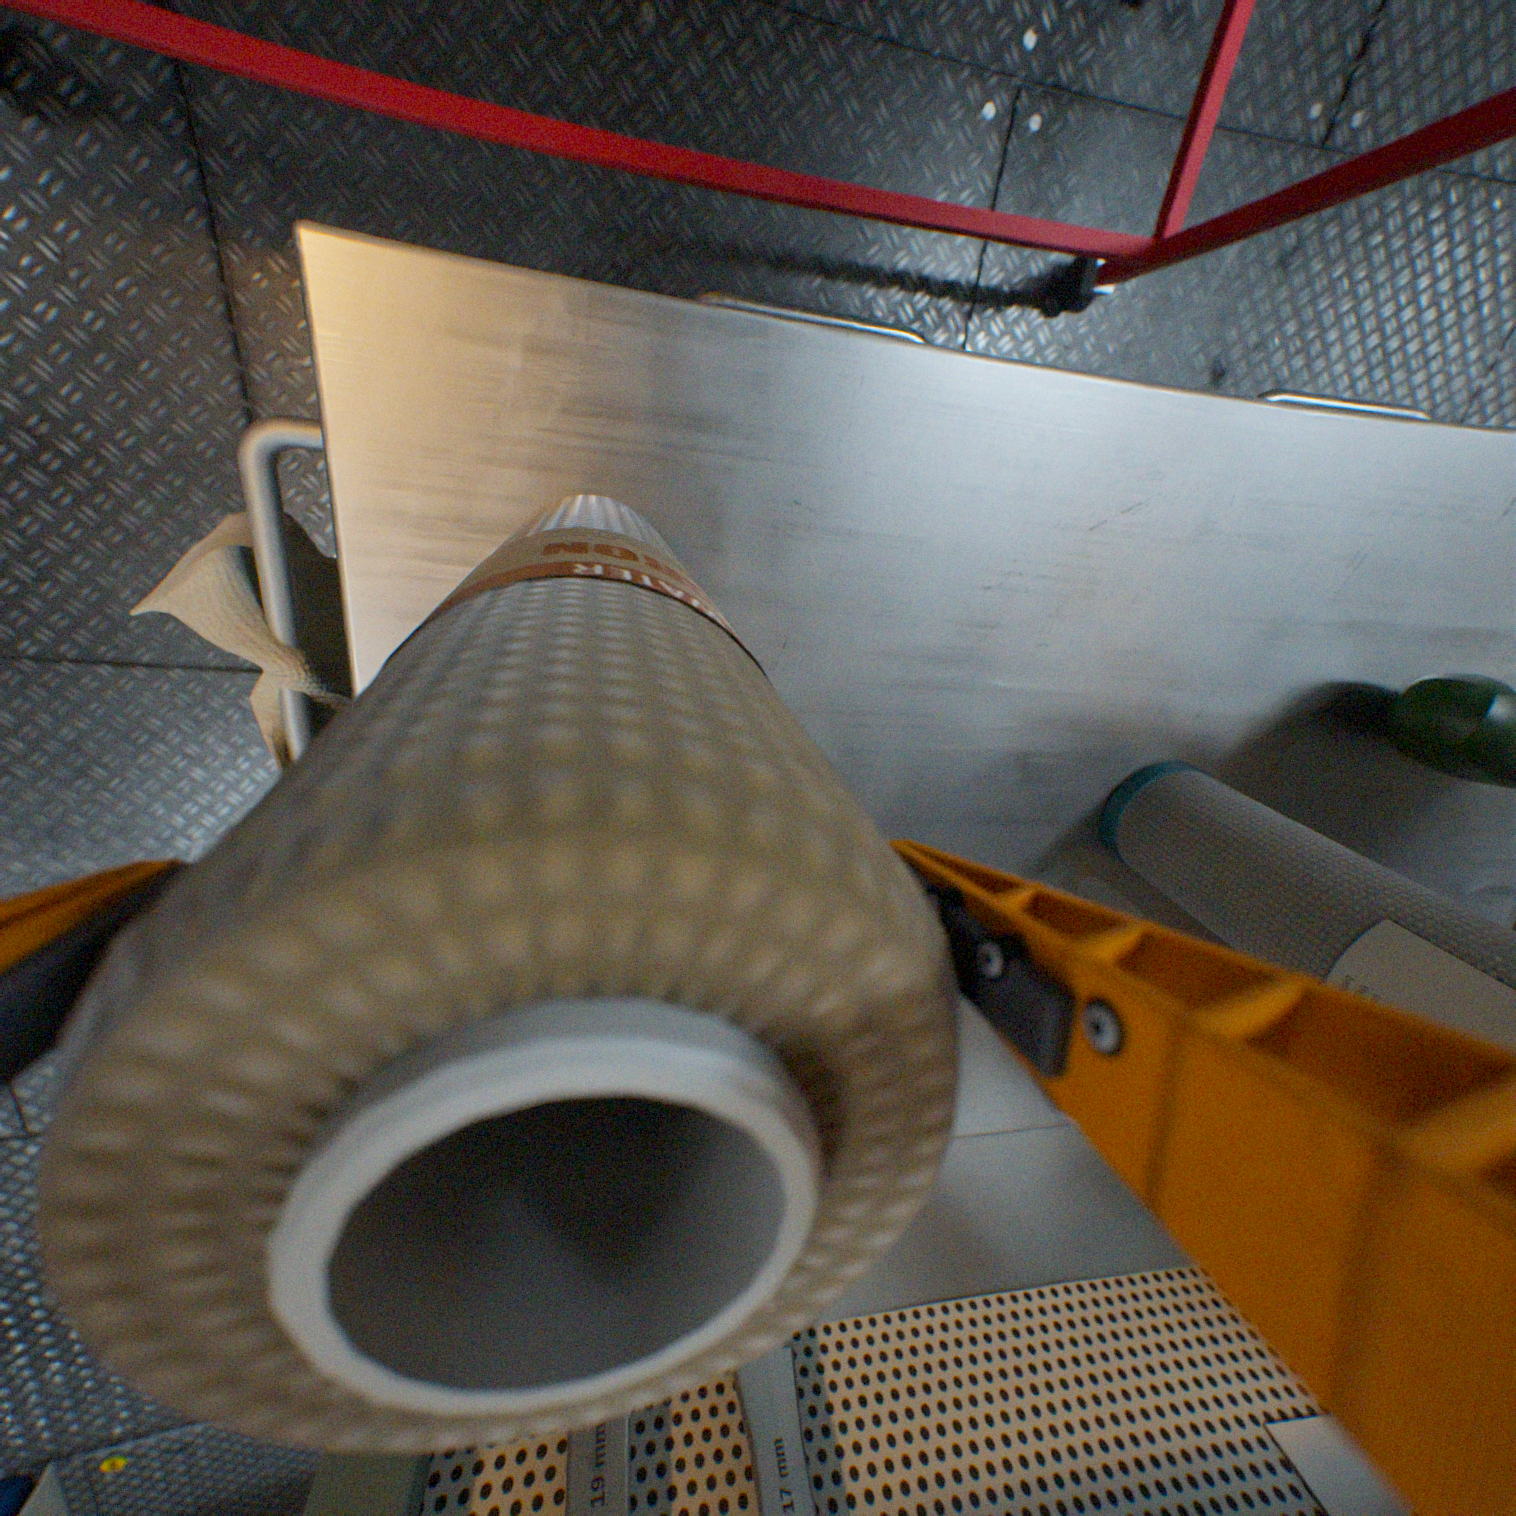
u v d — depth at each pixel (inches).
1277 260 43.53
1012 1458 12.22
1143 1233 16.22
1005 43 36.49
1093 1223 16.27
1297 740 14.80
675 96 34.53
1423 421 12.41
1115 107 38.59
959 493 11.17
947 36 35.87
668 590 3.79
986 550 11.66
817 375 10.05
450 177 34.03
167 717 41.04
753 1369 11.93
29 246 32.52
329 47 31.77
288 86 26.60
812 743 2.75
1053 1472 12.15
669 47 33.84
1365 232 44.01
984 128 37.64
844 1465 11.83
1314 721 14.68
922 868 2.64
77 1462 63.77
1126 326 43.16
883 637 11.91
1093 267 38.32
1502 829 17.21
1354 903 10.22
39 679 39.09
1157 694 13.57
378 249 8.54
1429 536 13.36
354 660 10.34
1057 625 12.50
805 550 11.04
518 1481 11.25
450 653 2.44
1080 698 13.24
